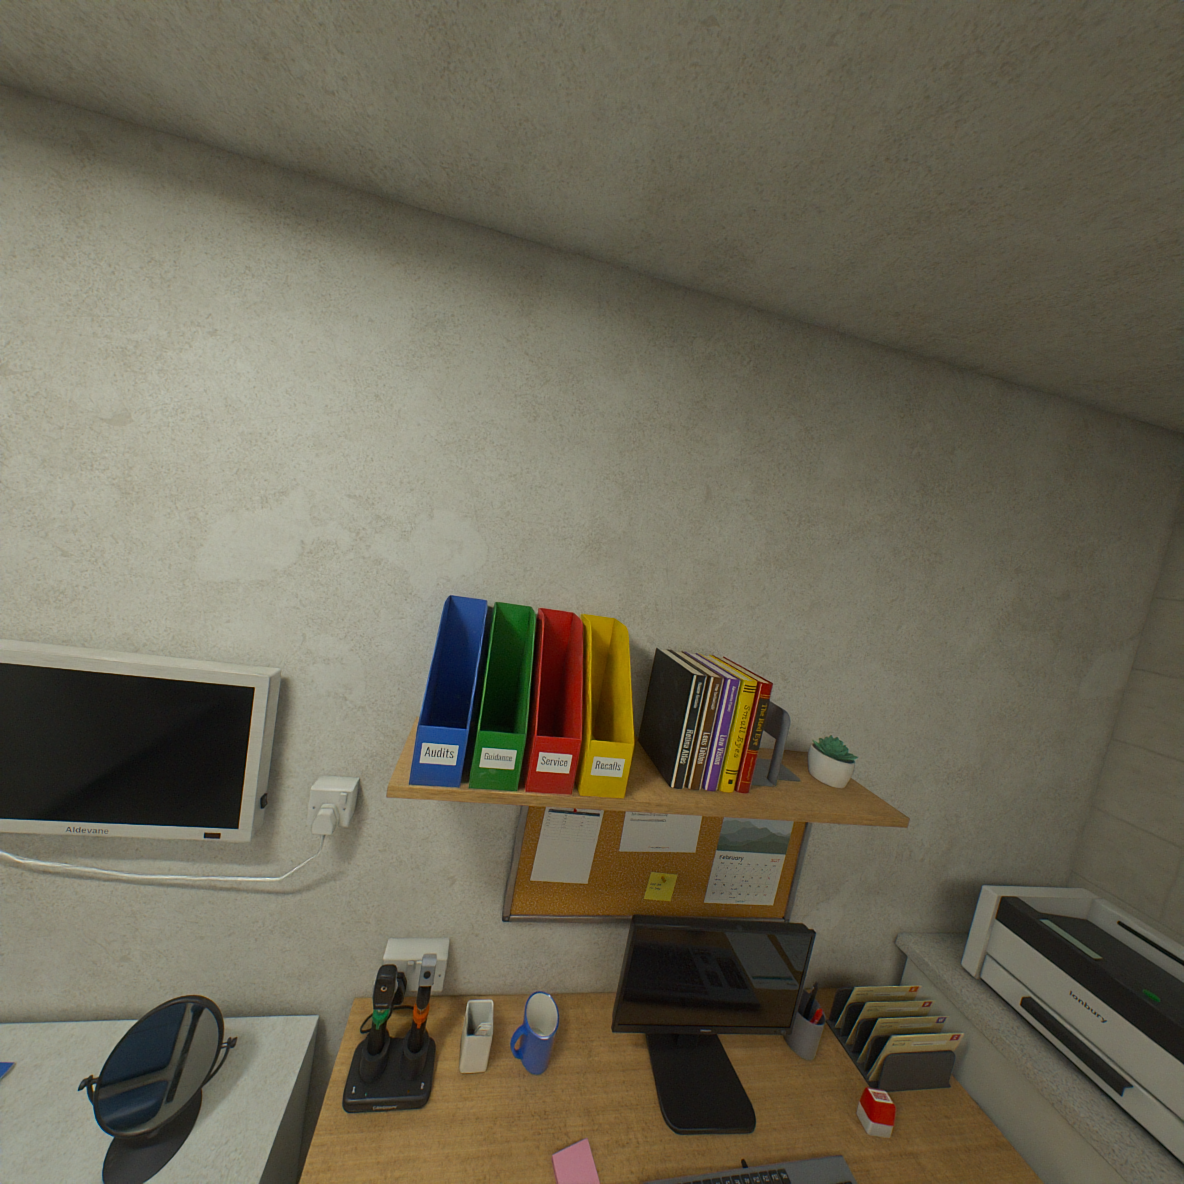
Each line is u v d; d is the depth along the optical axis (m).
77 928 0.743
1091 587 1.021
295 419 0.709
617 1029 0.771
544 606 0.812
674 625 0.859
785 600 0.893
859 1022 0.883
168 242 0.654
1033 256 0.595
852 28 0.387
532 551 0.797
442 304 0.725
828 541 0.894
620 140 0.529
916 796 1.007
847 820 0.707
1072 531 0.994
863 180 0.527
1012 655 1.006
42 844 0.719
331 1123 0.661
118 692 0.655
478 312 0.736
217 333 0.678
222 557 0.714
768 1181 0.666
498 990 0.888
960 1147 0.764
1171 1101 0.682
